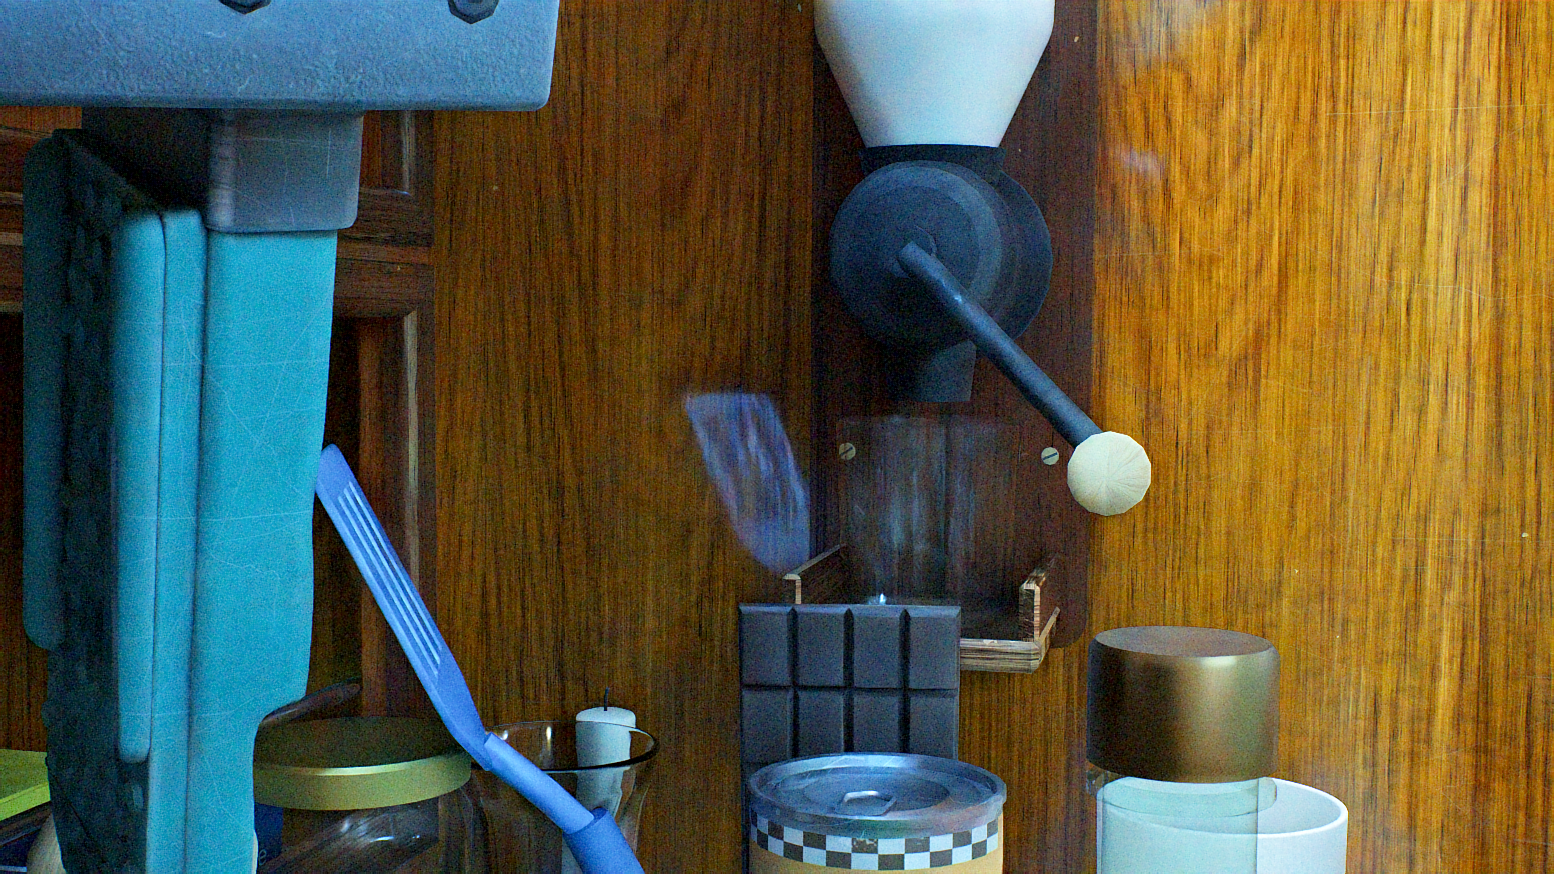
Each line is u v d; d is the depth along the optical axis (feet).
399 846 2.356
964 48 2.007
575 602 2.494
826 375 2.343
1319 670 2.266
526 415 2.494
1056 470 2.281
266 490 0.495
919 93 2.032
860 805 1.718
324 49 0.426
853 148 2.316
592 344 2.464
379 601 1.650
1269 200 2.244
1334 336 2.236
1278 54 2.230
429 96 0.447
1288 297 2.246
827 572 2.208
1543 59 2.159
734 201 2.405
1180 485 2.292
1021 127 2.264
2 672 2.718
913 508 2.328
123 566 0.484
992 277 2.012
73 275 0.507
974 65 2.020
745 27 2.386
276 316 0.477
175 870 0.525
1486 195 2.184
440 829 2.565
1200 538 2.290
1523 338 2.185
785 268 2.394
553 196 2.464
